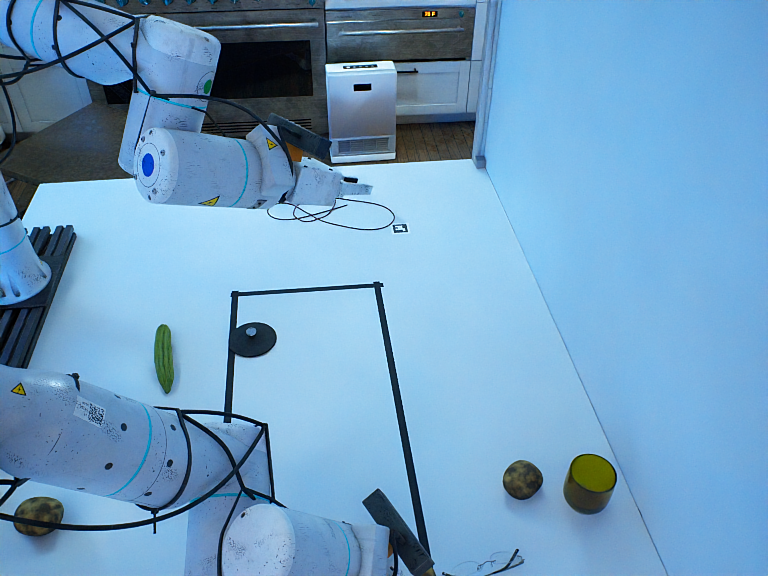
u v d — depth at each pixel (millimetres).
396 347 1442
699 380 935
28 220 1792
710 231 883
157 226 1773
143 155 867
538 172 1539
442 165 2015
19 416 605
